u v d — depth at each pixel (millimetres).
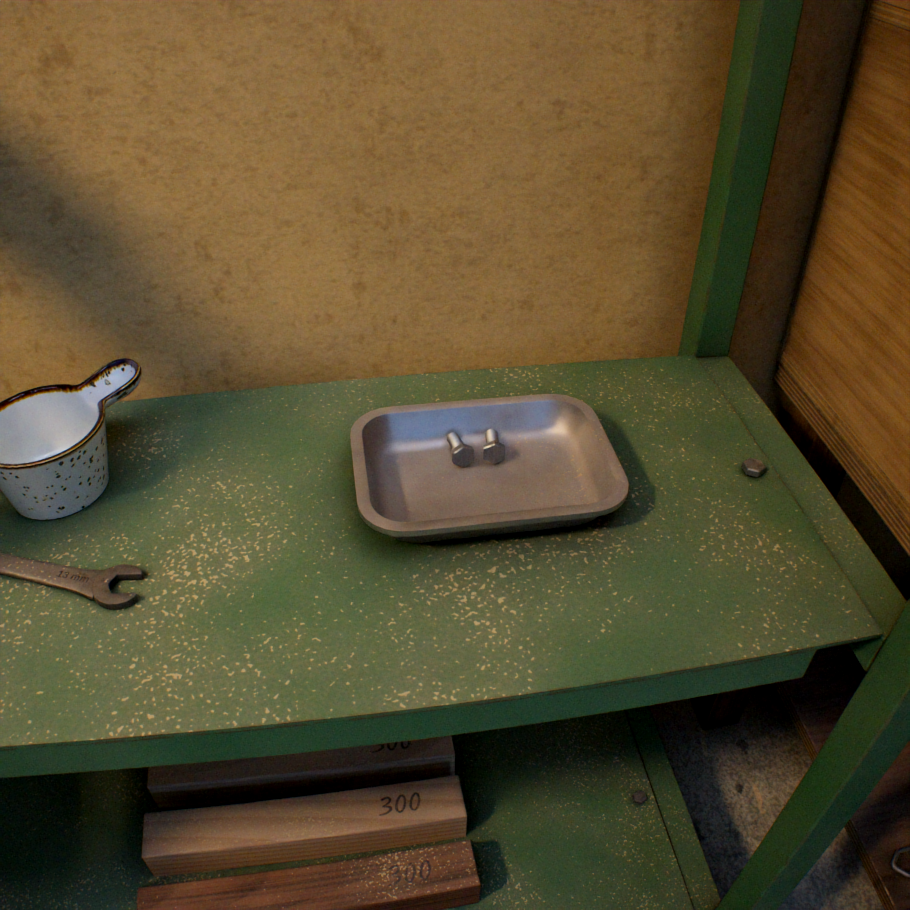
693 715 996
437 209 571
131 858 721
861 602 424
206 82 486
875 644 416
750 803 902
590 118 544
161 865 695
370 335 629
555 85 526
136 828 745
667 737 974
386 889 669
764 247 633
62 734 353
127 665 385
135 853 725
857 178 556
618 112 544
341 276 593
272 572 436
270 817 717
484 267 608
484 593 428
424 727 384
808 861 532
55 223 525
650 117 550
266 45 478
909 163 498
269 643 399
